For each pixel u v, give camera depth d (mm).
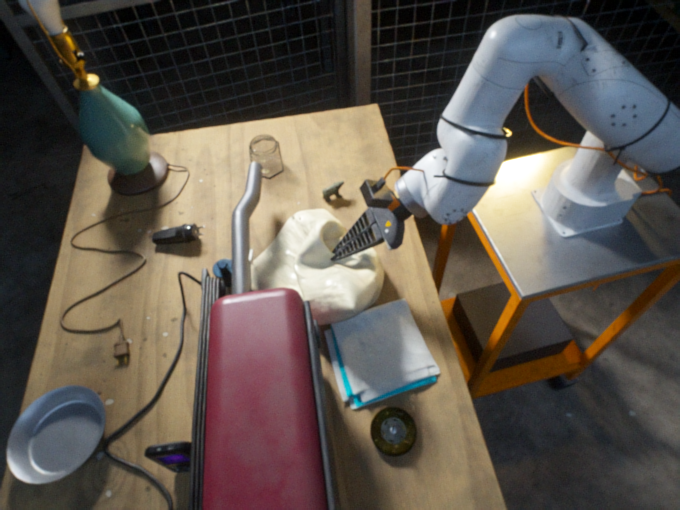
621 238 903
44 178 2224
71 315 911
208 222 1027
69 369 847
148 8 3085
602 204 857
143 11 2808
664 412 1478
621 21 2711
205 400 641
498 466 1412
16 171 2260
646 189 968
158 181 1090
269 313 638
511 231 926
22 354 1707
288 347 604
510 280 876
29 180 2221
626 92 544
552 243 904
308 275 851
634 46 2570
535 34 571
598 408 1494
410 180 763
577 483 1377
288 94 2498
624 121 566
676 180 2014
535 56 580
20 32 1209
